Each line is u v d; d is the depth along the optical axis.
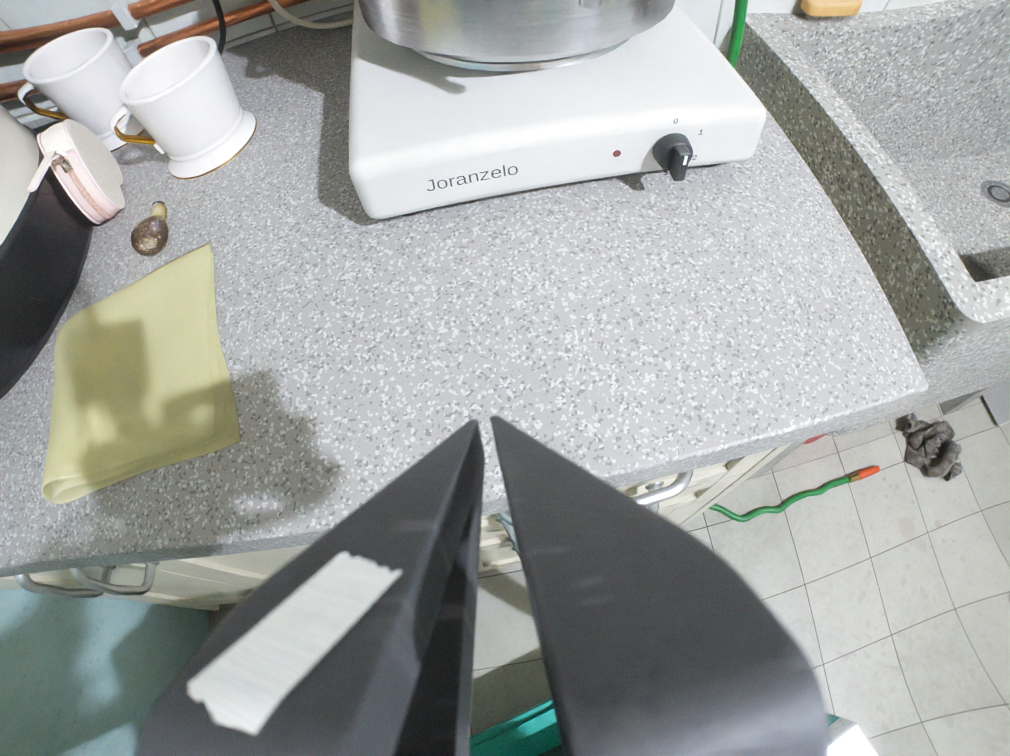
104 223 0.435
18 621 0.616
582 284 0.351
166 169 0.457
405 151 0.322
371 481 0.305
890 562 1.039
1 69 0.502
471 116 0.331
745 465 0.569
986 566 0.997
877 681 0.928
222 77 0.396
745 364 0.317
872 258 0.518
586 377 0.322
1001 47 0.669
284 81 0.498
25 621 0.626
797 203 0.370
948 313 0.412
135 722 0.767
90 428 0.322
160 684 0.865
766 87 0.630
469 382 0.327
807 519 1.115
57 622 0.676
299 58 0.517
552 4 0.277
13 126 0.350
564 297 0.348
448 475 0.080
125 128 0.483
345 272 0.372
